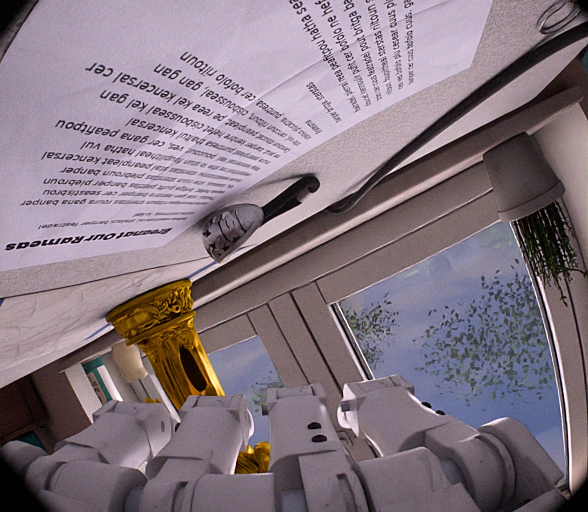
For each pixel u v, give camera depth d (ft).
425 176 1.132
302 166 0.528
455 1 0.204
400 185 1.164
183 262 0.809
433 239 1.841
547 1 0.219
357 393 0.230
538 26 0.278
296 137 0.391
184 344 1.010
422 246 1.865
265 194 0.587
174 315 1.005
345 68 0.272
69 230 0.291
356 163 0.687
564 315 1.585
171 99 0.202
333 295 2.060
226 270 1.418
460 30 0.261
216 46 0.173
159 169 0.293
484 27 0.267
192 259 0.838
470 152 1.068
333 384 2.101
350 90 0.324
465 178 1.734
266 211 0.528
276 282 2.157
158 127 0.226
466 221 1.769
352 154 0.598
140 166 0.266
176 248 0.636
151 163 0.273
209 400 0.236
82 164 0.208
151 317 0.951
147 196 0.335
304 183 0.571
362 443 2.054
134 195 0.314
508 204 1.104
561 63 0.506
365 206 1.212
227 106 0.251
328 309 2.085
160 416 0.214
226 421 0.196
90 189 0.248
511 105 0.791
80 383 2.263
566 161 1.304
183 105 0.217
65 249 0.326
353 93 0.335
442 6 0.209
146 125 0.215
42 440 2.844
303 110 0.326
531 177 1.003
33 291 0.379
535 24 0.280
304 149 0.449
